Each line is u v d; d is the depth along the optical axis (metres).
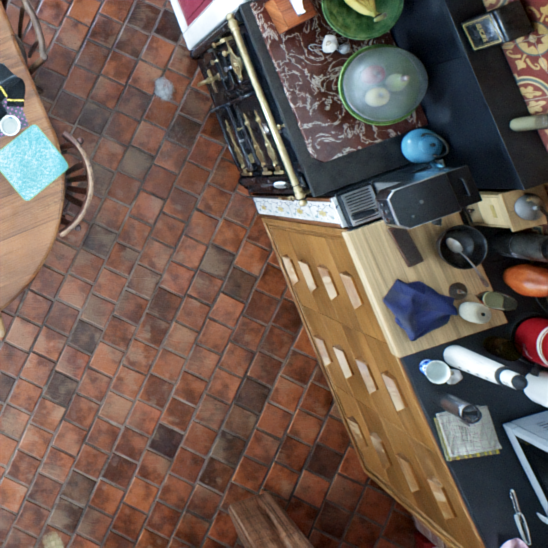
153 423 3.121
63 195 2.409
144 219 3.153
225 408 3.118
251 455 3.110
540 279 2.090
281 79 2.297
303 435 3.109
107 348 3.136
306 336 3.124
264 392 3.118
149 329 3.136
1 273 2.397
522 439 2.134
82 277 3.150
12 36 2.428
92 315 3.141
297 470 3.105
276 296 3.131
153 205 3.155
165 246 3.147
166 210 3.152
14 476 3.123
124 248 3.150
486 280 2.211
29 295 3.149
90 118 3.173
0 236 2.401
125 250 3.149
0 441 3.130
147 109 3.174
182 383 3.124
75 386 3.133
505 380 1.972
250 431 3.114
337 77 2.291
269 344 3.124
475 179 2.168
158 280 3.142
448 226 2.219
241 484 3.107
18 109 2.414
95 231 3.154
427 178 1.988
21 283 2.394
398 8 2.143
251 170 2.919
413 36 2.198
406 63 2.076
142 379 3.129
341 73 2.196
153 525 3.107
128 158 3.163
